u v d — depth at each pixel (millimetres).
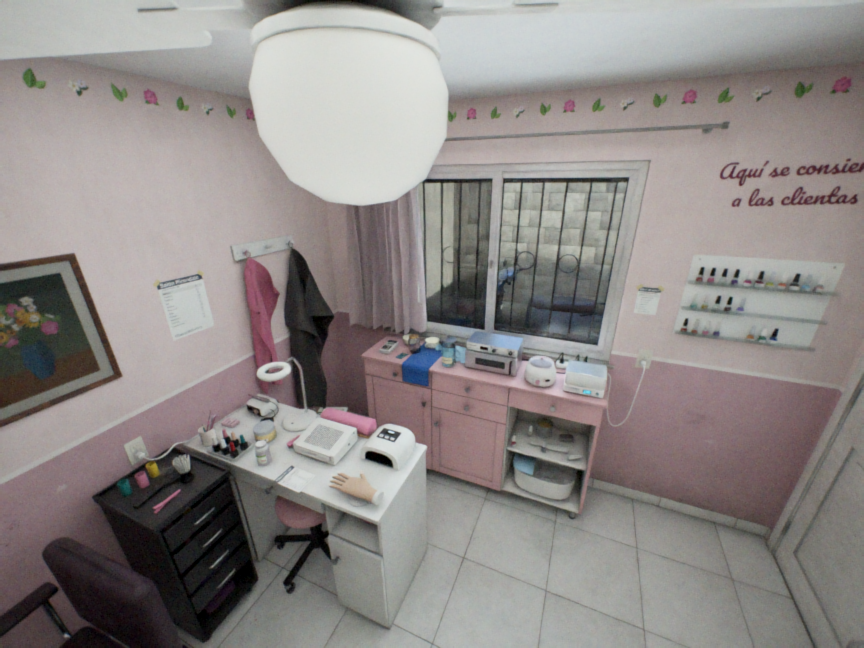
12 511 1300
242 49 1176
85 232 1371
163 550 1389
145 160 1515
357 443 1825
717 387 1977
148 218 1556
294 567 1905
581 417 1958
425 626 1749
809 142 1506
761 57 1312
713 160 1647
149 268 1589
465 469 2440
